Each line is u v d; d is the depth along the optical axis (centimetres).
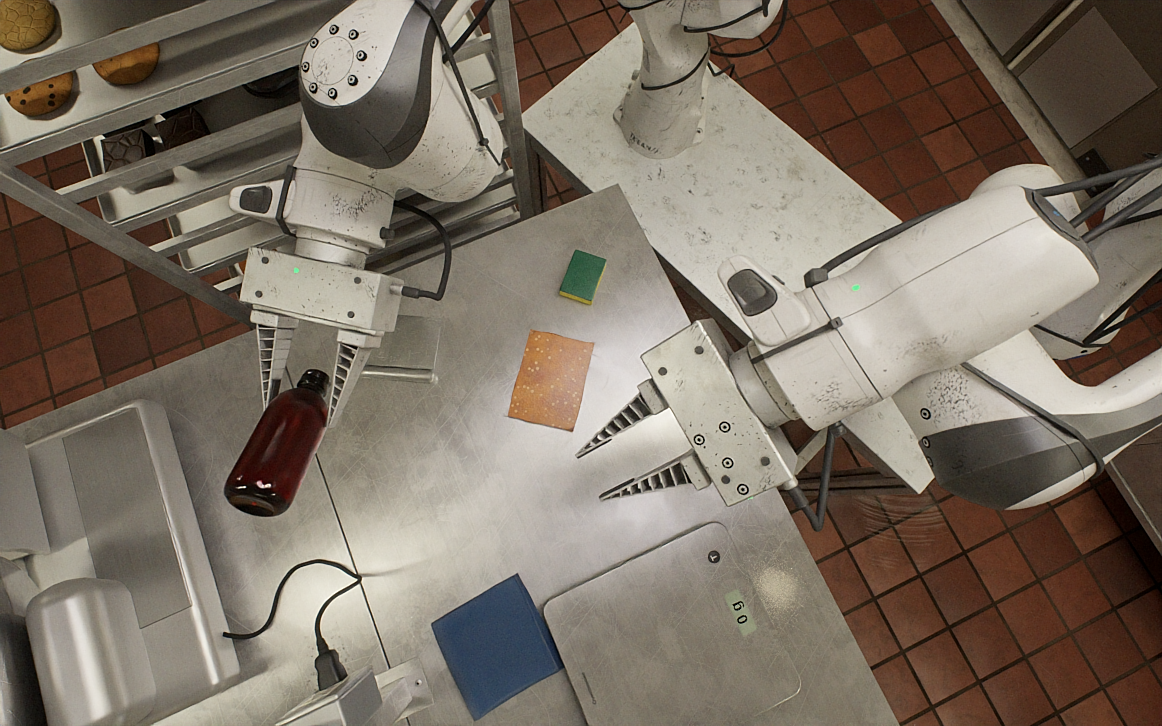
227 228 91.4
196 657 76.3
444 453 91.3
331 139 39.0
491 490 90.0
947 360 33.5
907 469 99.6
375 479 90.2
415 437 91.8
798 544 88.6
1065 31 191.0
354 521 88.7
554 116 115.1
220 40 70.0
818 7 221.1
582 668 81.0
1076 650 168.8
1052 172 70.7
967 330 31.9
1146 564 174.6
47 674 62.8
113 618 69.2
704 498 90.0
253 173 83.2
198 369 94.0
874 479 108.2
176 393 93.1
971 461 36.3
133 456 82.0
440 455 91.2
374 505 89.3
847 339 33.9
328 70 36.6
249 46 69.8
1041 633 169.8
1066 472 34.2
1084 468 34.3
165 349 187.2
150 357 186.7
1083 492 179.5
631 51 118.9
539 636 84.1
